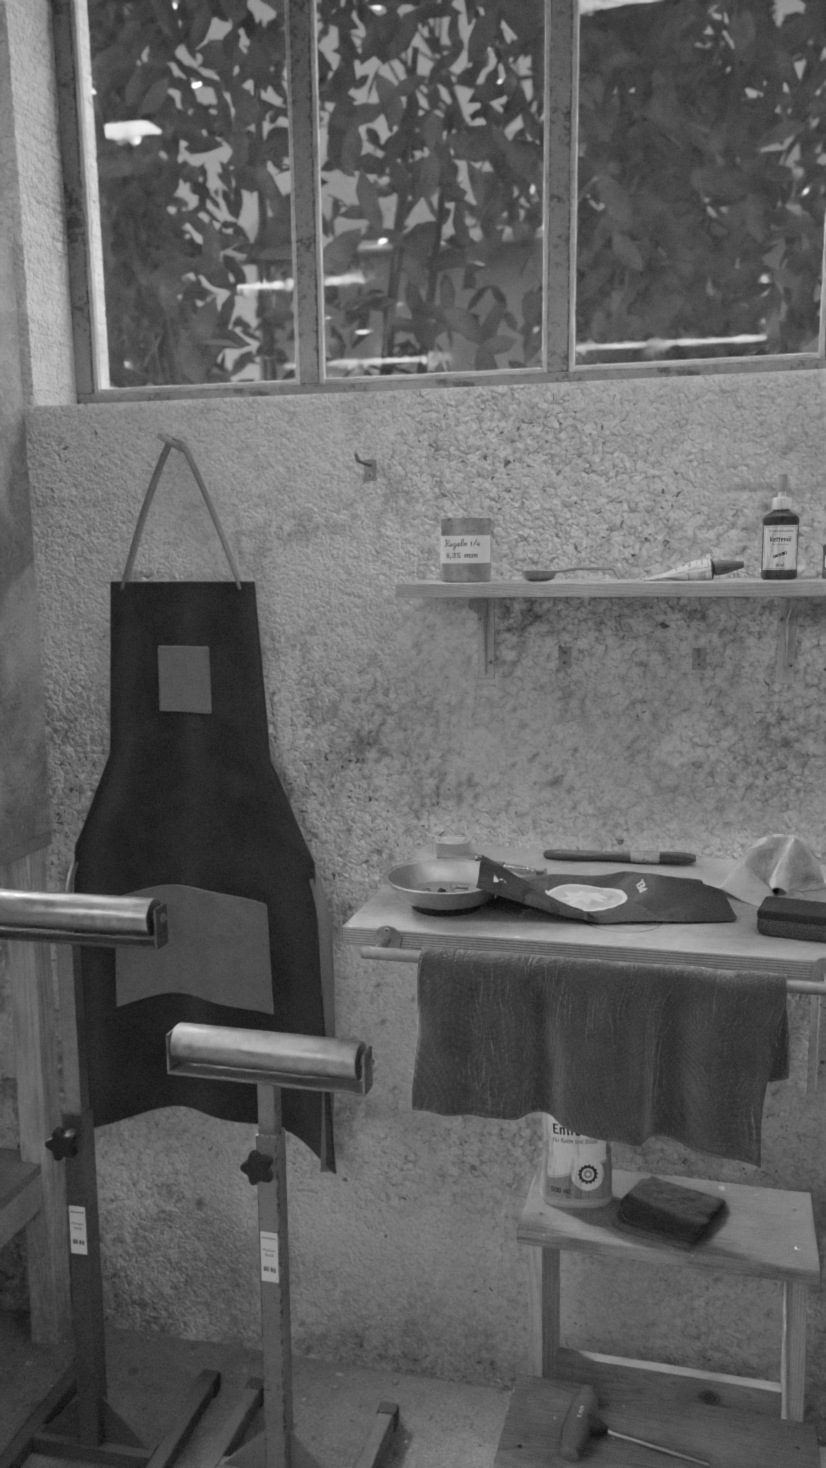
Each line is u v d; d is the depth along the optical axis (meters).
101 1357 1.720
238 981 1.821
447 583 1.536
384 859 1.784
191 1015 1.870
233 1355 1.960
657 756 1.654
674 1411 1.513
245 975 1.821
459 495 1.667
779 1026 1.202
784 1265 1.472
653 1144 1.747
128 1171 1.981
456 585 1.532
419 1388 1.878
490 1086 1.289
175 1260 1.984
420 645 1.716
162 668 1.794
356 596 1.727
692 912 1.381
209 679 1.771
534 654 1.676
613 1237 1.532
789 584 1.431
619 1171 1.691
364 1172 1.874
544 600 1.661
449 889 1.464
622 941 1.312
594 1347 1.822
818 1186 1.695
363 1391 1.874
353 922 1.389
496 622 1.684
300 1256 1.926
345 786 1.778
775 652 1.591
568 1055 1.255
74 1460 1.746
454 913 1.405
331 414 1.693
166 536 1.786
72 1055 1.636
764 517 1.490
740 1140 1.235
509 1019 1.270
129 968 1.867
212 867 1.805
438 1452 1.748
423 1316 1.887
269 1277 1.608
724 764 1.635
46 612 1.856
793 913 1.307
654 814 1.670
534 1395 1.543
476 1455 1.742
